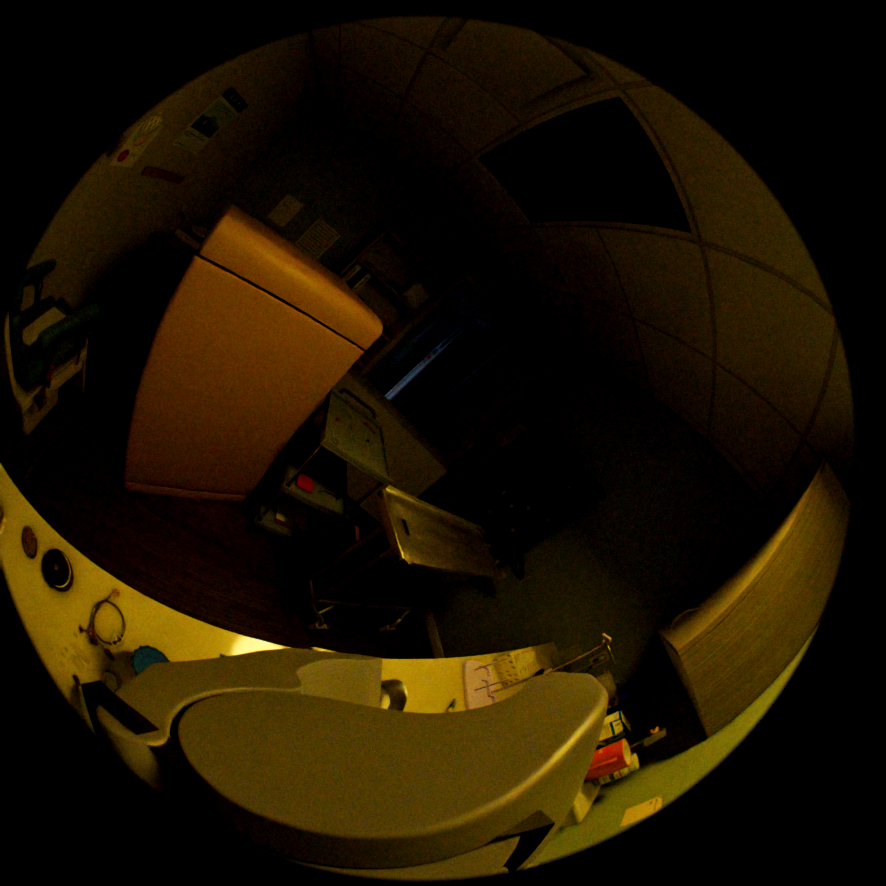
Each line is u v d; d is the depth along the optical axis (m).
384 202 1.784
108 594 0.173
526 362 2.504
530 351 2.546
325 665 0.067
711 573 0.800
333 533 1.952
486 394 2.676
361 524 2.280
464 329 4.075
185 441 0.912
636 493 1.410
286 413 1.171
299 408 1.195
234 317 0.701
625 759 0.156
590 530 1.530
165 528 0.934
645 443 1.500
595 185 0.611
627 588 1.163
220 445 1.061
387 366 5.518
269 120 0.725
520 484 2.048
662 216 0.463
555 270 1.580
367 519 2.392
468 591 1.901
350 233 1.916
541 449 2.070
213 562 1.067
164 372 0.653
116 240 0.541
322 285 0.815
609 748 0.194
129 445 0.707
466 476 2.549
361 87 0.576
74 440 0.586
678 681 0.500
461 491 2.423
